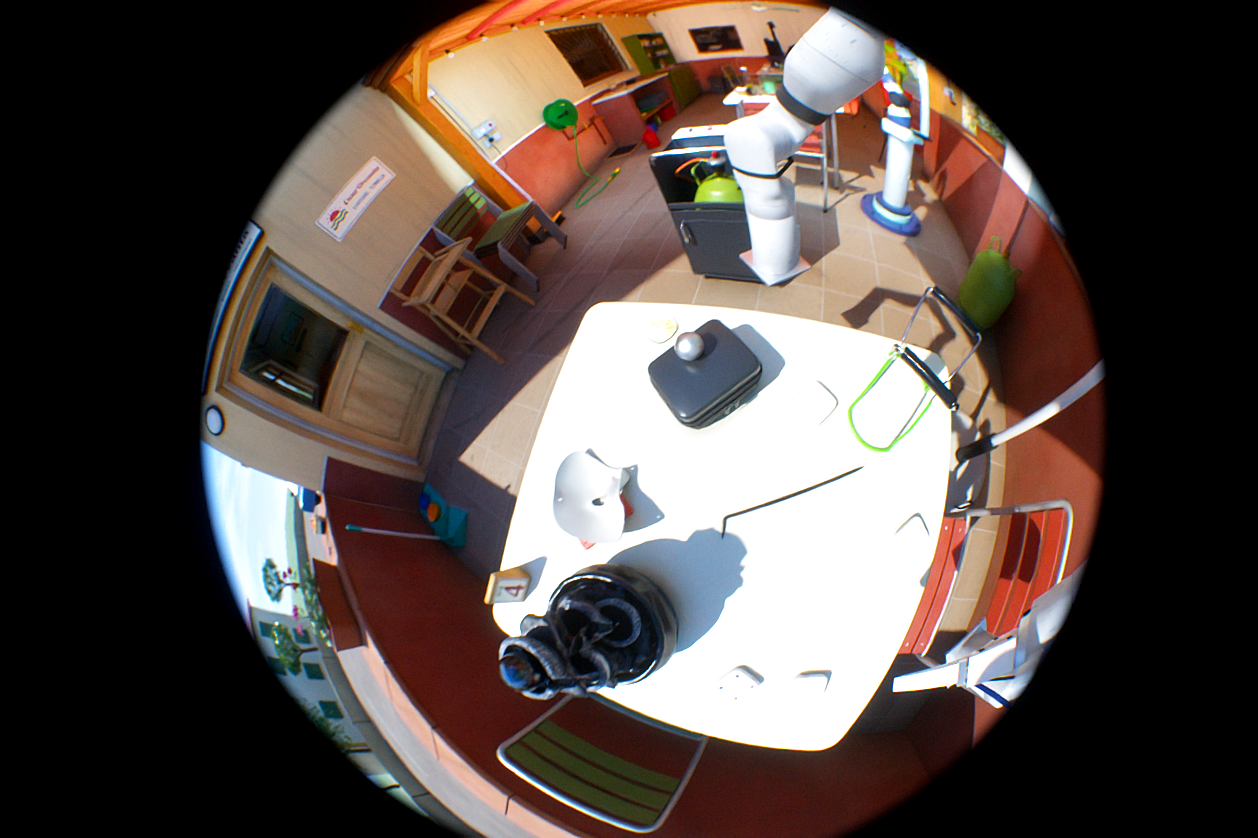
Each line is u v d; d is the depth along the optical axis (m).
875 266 1.176
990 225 0.503
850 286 1.205
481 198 1.480
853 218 1.297
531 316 1.898
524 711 0.603
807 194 1.465
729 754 0.565
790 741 0.258
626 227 1.876
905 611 0.284
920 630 0.420
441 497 1.746
